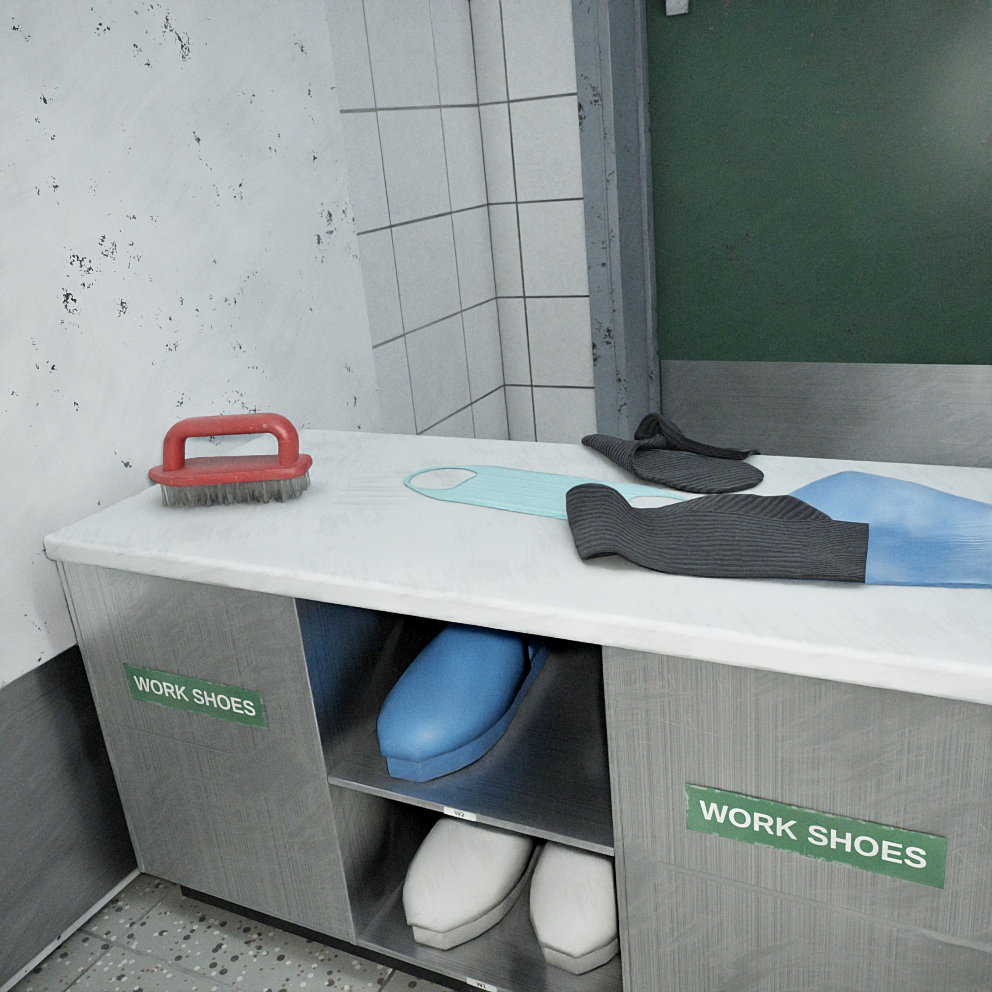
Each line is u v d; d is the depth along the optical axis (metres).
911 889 0.648
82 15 0.969
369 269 1.533
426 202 1.666
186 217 1.110
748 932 0.721
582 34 1.667
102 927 1.066
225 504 0.959
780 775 0.662
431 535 0.834
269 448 1.129
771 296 1.838
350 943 0.991
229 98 1.156
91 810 1.054
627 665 0.687
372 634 0.920
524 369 1.945
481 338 1.877
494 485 0.934
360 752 0.902
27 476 0.954
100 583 0.923
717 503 0.793
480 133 1.812
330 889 0.928
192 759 0.954
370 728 0.930
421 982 0.956
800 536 0.730
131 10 1.021
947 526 0.729
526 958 0.895
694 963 0.755
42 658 0.985
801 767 0.653
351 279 1.396
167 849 1.029
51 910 1.018
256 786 0.924
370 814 0.941
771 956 0.719
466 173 1.778
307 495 0.962
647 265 1.883
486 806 0.813
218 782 0.948
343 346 1.392
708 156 1.802
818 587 0.679
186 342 1.125
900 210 1.691
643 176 1.828
